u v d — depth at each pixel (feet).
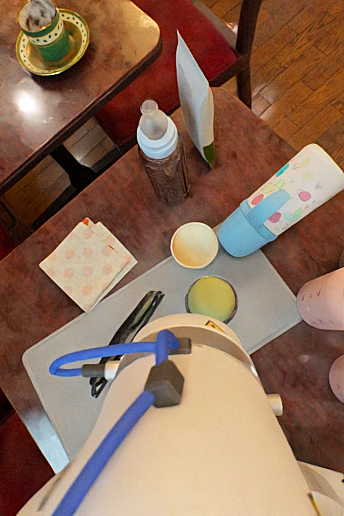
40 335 1.574
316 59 3.992
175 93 2.763
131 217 1.636
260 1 2.436
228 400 0.324
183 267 1.543
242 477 0.241
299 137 3.815
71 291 1.562
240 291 1.485
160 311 1.515
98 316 1.550
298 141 3.806
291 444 1.336
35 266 1.652
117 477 0.247
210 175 1.625
